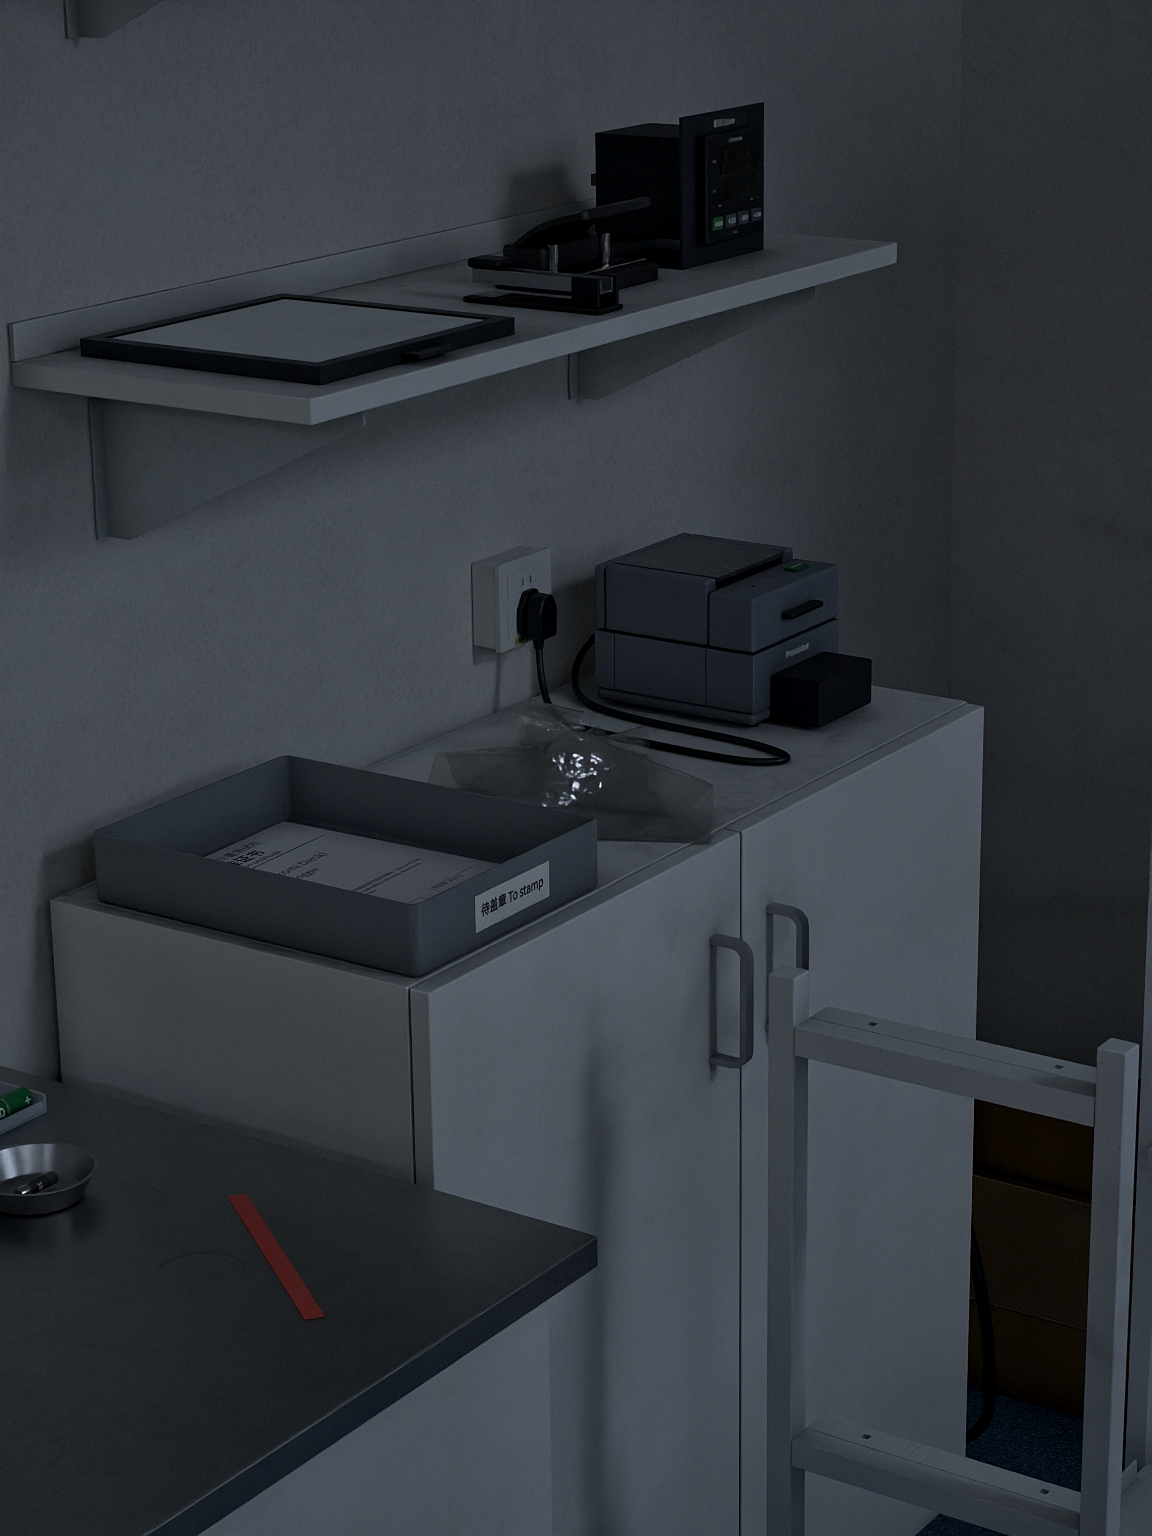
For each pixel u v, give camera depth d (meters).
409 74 2.905
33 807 2.651
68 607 2.647
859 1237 3.119
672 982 2.751
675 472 3.380
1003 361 3.817
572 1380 2.720
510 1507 2.354
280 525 2.856
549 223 2.802
